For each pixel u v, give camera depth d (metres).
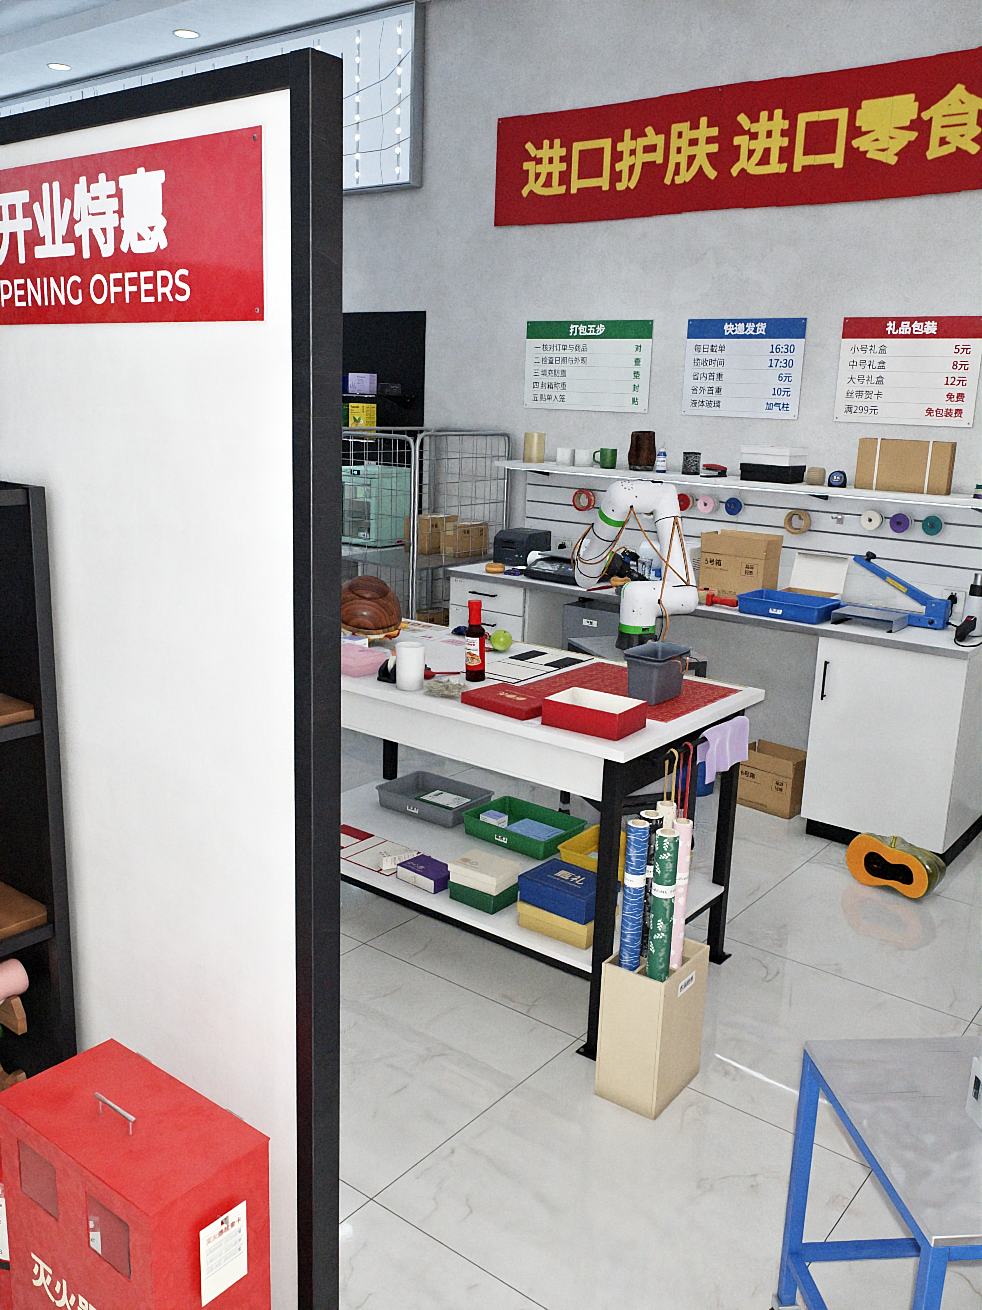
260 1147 1.709
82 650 1.955
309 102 1.410
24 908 2.108
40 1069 2.247
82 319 1.790
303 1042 1.727
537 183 5.367
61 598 1.969
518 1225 2.310
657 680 3.032
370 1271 2.175
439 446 6.018
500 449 5.771
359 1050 2.901
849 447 4.660
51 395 1.888
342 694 3.305
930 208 4.319
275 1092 1.813
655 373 5.156
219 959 1.850
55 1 6.412
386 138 5.890
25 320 1.890
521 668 3.416
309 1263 1.811
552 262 5.400
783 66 4.576
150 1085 1.835
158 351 1.693
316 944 1.682
